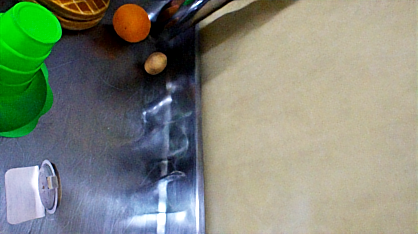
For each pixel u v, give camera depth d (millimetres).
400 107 337
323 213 342
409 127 322
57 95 379
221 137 494
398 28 380
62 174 347
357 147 349
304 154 389
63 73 398
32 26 239
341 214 329
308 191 364
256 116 466
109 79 471
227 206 429
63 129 369
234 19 614
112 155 423
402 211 294
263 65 505
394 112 339
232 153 465
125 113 475
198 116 520
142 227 423
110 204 391
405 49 362
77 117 394
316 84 423
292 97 439
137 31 496
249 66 526
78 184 361
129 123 475
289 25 507
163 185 487
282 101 448
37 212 307
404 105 335
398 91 346
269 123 445
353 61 401
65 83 396
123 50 526
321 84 418
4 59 250
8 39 238
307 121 407
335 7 461
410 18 376
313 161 377
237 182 436
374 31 400
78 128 389
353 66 398
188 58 609
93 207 367
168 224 448
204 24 679
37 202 310
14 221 287
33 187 312
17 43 239
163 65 546
